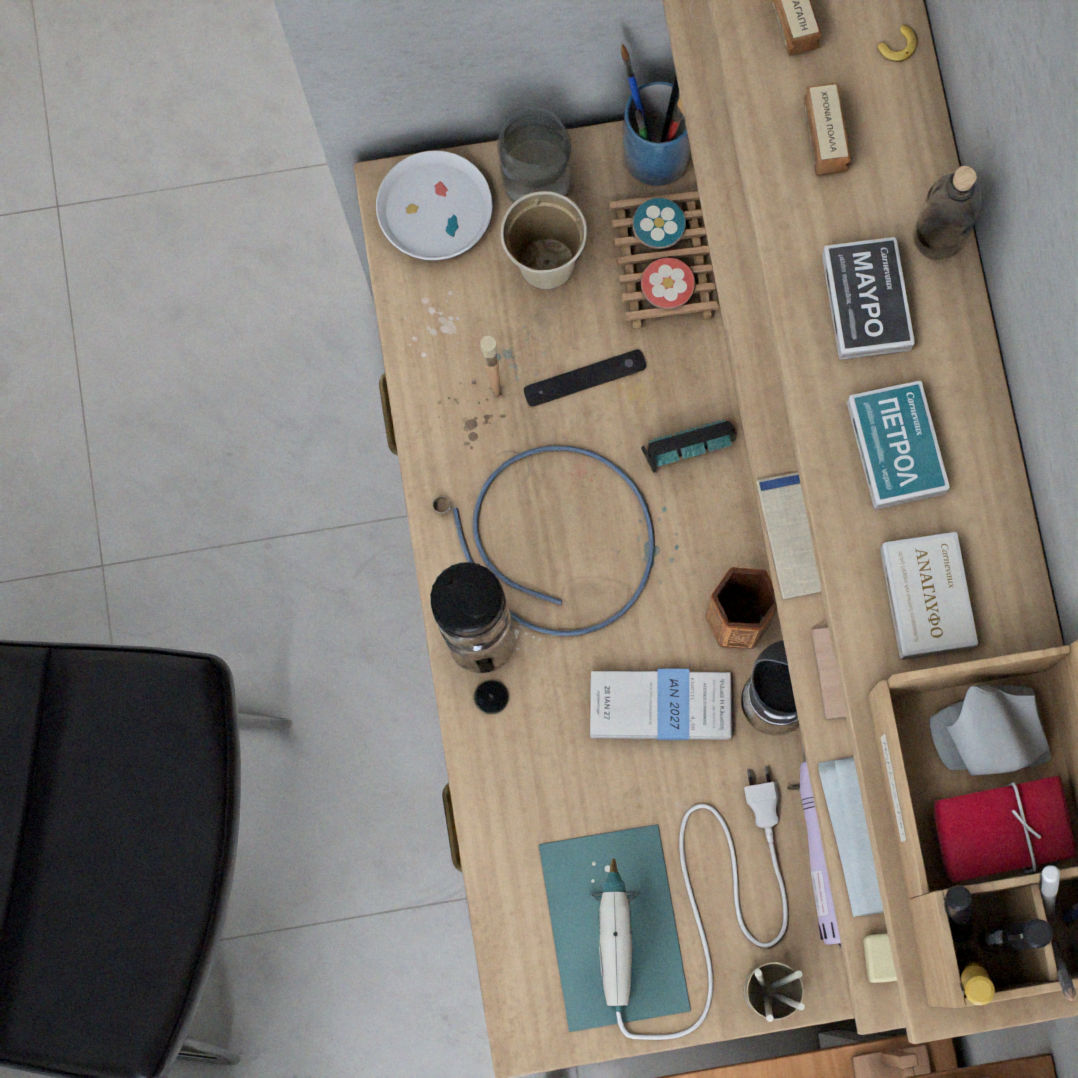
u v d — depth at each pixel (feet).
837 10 4.407
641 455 6.343
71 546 8.855
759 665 5.769
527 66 6.164
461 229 6.474
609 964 5.668
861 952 4.830
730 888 6.084
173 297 9.075
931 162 4.339
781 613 4.990
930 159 4.340
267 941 8.526
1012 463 4.211
